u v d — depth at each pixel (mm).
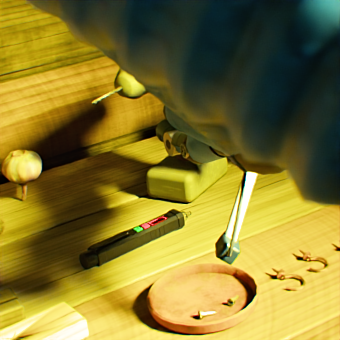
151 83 278
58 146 1267
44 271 922
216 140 615
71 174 1179
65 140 1270
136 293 855
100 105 1280
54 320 786
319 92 218
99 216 1038
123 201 1074
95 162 1212
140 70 263
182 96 249
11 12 1161
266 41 218
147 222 964
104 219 1029
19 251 974
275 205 1011
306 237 925
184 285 852
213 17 224
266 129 235
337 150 220
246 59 226
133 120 1322
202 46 230
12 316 816
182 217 973
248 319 788
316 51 216
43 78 1213
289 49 216
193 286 848
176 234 969
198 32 228
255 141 242
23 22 1176
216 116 259
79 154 1281
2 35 1166
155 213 1028
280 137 237
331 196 240
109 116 1296
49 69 1221
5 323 815
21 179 1071
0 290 894
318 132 220
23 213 1074
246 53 226
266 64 219
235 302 811
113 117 1301
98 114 1284
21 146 1234
